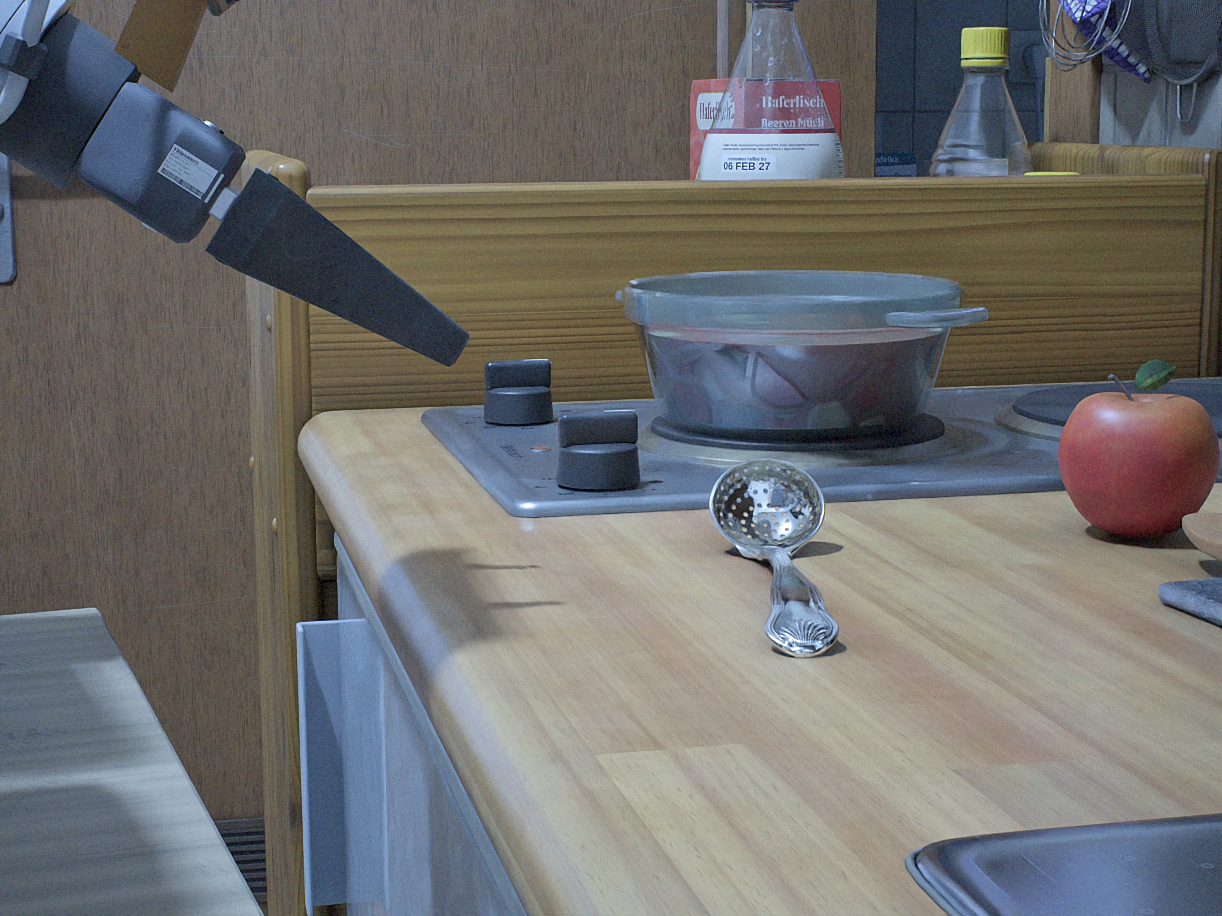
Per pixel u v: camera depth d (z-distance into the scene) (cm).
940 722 57.4
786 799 51.1
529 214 119.1
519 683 61.6
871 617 69.2
